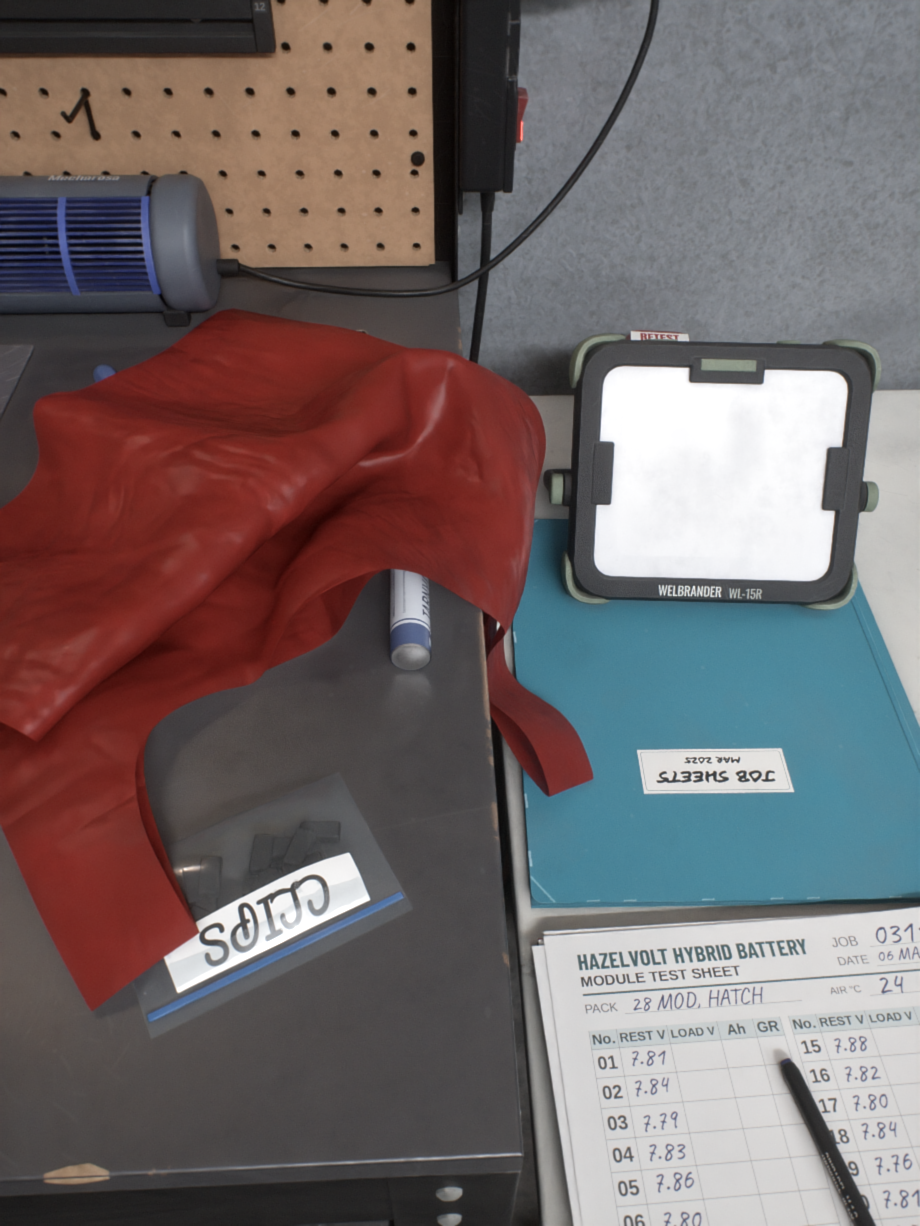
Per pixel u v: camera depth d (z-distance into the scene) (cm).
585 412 61.1
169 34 58.1
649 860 52.3
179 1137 31.5
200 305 63.5
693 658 62.2
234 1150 31.2
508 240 74.6
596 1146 42.2
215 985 34.7
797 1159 42.0
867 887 51.4
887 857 52.7
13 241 59.5
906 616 65.8
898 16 64.7
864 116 69.2
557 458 77.1
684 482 62.2
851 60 66.5
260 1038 33.6
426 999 34.6
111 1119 31.8
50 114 61.8
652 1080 44.1
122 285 61.7
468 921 36.6
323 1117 31.9
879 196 73.5
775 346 60.2
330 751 41.8
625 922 50.5
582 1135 42.5
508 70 58.5
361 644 46.0
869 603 66.6
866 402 60.7
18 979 34.9
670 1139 42.4
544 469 76.1
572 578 63.6
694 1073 44.3
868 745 57.7
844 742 57.8
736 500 62.4
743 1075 44.3
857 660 62.3
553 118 68.4
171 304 63.2
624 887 51.2
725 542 63.0
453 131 64.9
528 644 62.8
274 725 42.7
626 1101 43.5
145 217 59.6
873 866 52.3
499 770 126.3
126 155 63.8
